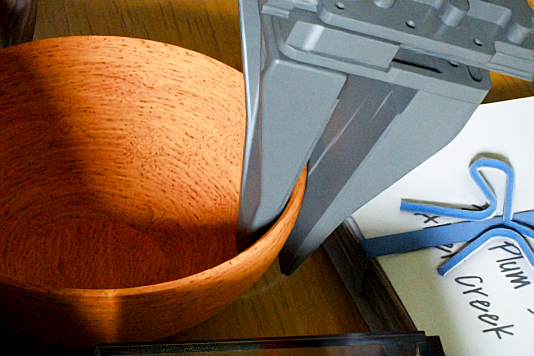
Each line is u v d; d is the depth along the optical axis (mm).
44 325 386
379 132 398
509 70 395
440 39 375
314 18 369
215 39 569
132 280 447
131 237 462
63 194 468
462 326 430
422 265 449
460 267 450
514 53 390
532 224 467
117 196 470
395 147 400
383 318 451
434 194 477
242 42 429
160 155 473
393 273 445
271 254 404
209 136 467
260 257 397
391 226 462
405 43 373
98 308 378
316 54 373
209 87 464
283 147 395
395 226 463
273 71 374
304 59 373
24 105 466
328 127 427
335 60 374
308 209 426
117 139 475
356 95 416
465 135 503
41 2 580
